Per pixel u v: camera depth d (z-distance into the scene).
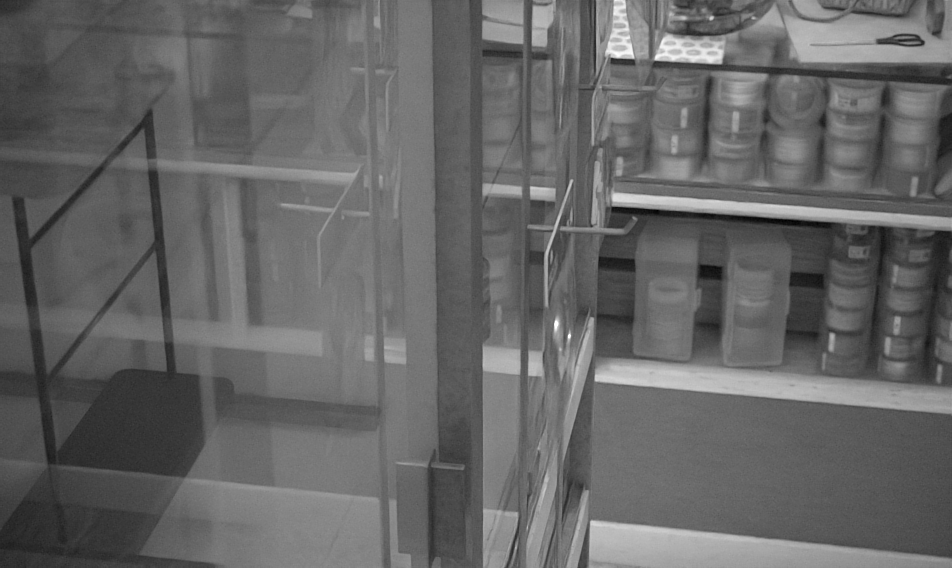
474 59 1.046
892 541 3.076
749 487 3.080
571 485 1.933
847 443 3.005
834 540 3.096
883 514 3.055
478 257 1.117
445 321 1.115
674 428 3.054
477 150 1.081
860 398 2.964
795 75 2.676
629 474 3.113
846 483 3.041
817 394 2.976
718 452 3.060
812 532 3.097
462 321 1.112
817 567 3.113
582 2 1.686
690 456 3.074
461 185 1.070
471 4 1.023
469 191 1.071
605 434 3.085
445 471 1.127
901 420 2.967
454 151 1.061
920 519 3.046
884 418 2.971
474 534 1.191
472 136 1.061
